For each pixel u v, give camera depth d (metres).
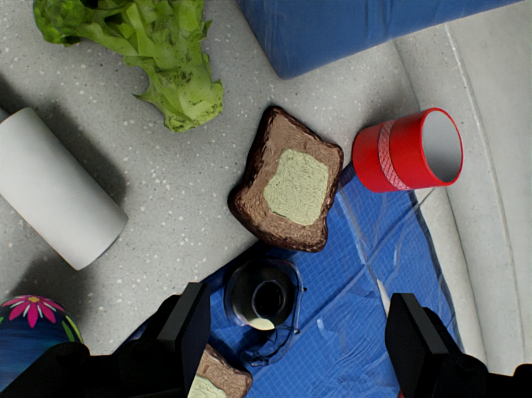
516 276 0.516
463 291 0.562
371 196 0.426
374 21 0.233
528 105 0.382
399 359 0.108
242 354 0.318
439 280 0.512
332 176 0.370
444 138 0.380
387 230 0.442
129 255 0.278
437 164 0.389
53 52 0.244
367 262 0.423
